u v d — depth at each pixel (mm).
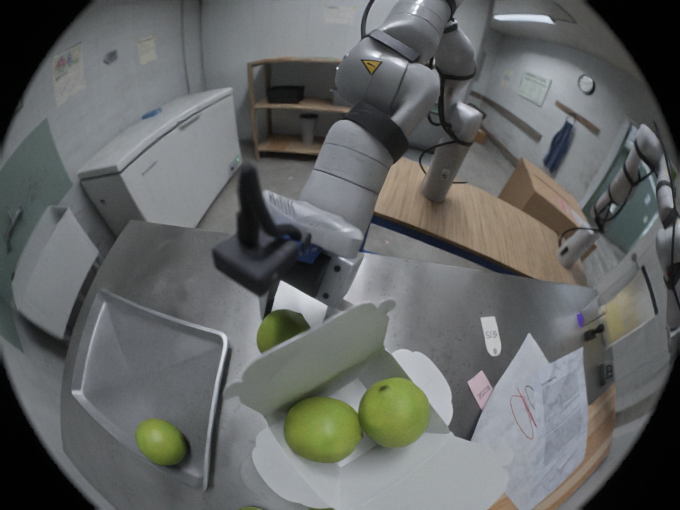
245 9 1066
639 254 432
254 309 303
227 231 1533
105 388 162
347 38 1401
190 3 739
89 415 102
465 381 257
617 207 1936
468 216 656
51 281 344
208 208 1666
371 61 145
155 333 249
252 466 168
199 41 1269
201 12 960
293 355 115
